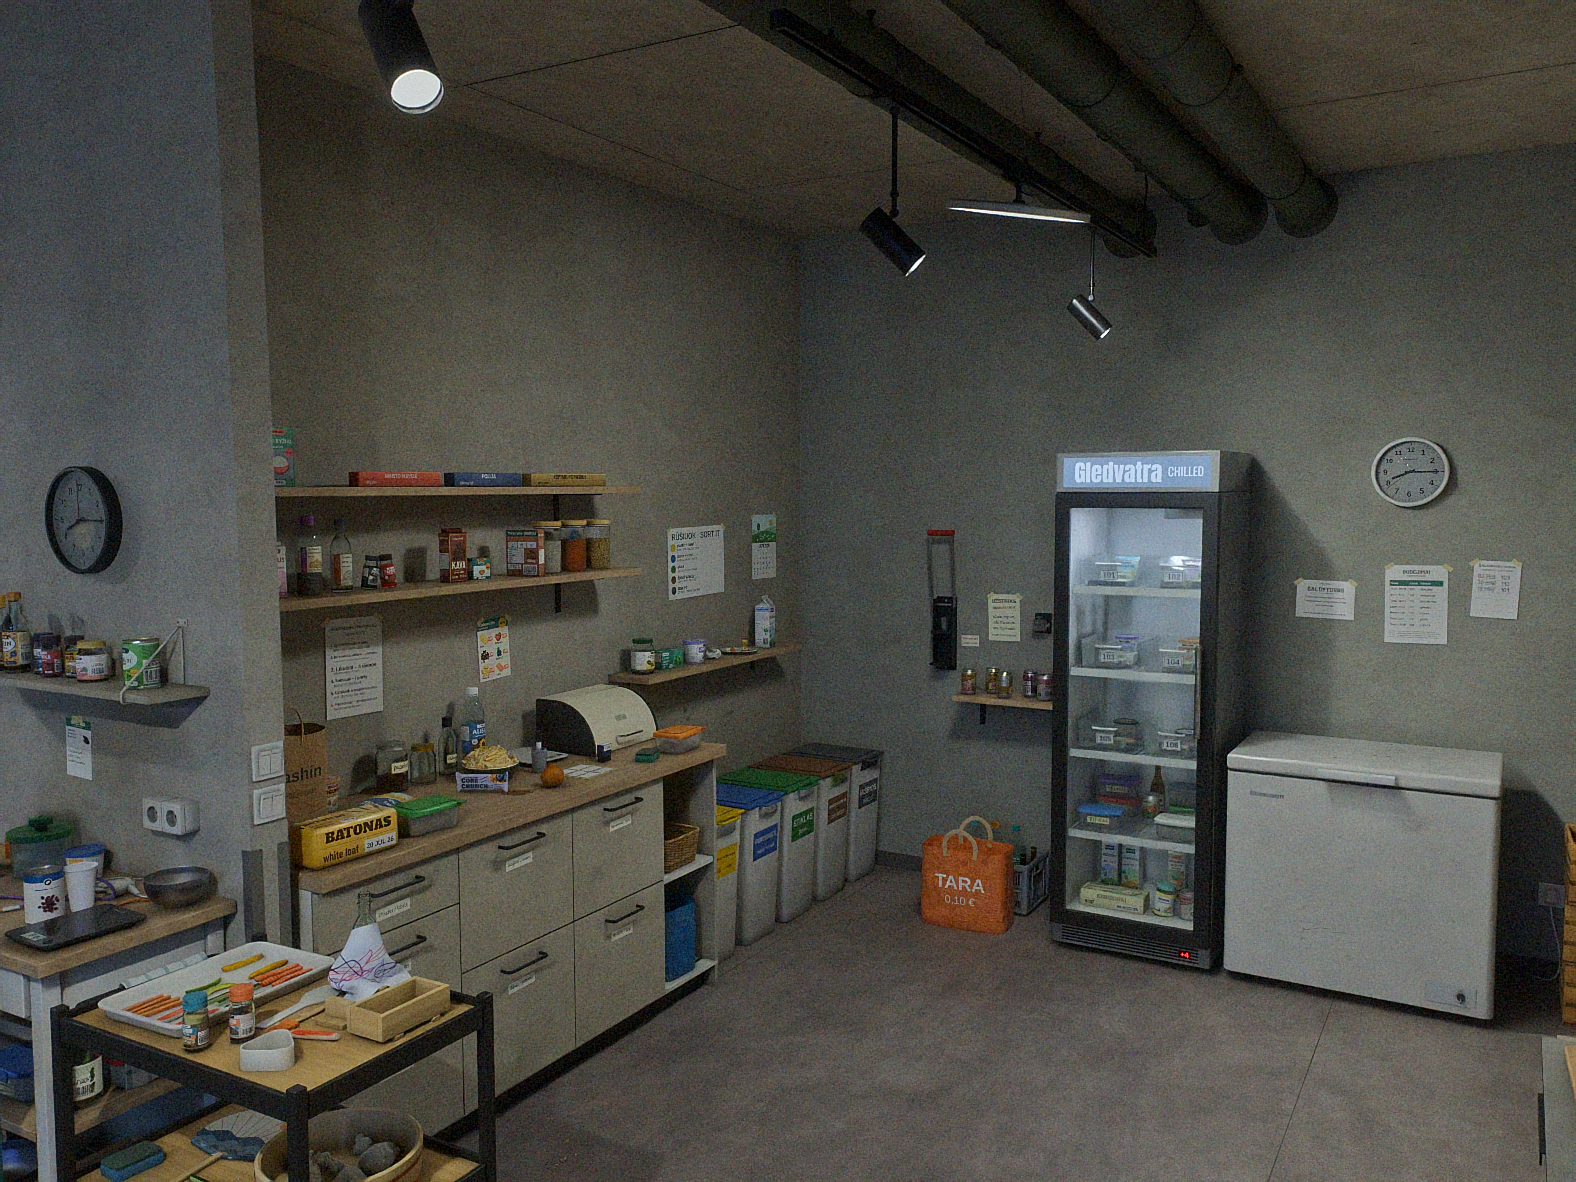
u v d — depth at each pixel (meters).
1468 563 4.675
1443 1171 3.367
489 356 4.223
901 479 5.808
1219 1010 4.369
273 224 3.485
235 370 2.783
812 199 5.151
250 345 2.813
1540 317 4.505
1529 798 4.638
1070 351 5.362
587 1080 3.866
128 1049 2.295
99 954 2.627
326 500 3.672
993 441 5.567
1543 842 4.628
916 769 5.886
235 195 2.768
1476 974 4.212
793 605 6.074
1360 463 4.830
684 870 4.374
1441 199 4.630
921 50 3.402
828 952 4.905
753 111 3.943
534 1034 3.692
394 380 3.874
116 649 3.065
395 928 3.218
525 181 4.341
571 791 3.814
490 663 4.280
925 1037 4.154
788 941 5.024
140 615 3.006
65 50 2.970
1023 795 5.627
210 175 2.750
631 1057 4.018
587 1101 3.736
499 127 4.118
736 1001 4.445
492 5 3.085
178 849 3.002
